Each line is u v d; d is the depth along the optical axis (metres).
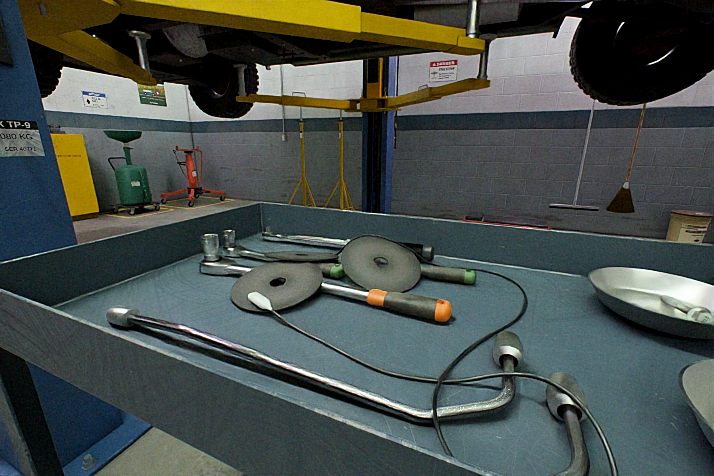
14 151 0.809
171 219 4.317
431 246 0.545
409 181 4.580
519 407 0.248
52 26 0.995
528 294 0.439
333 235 0.667
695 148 3.291
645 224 3.615
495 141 4.011
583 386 0.271
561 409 0.231
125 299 0.415
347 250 0.488
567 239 0.496
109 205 4.872
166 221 4.203
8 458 0.986
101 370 0.241
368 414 0.241
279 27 1.032
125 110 4.927
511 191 4.081
